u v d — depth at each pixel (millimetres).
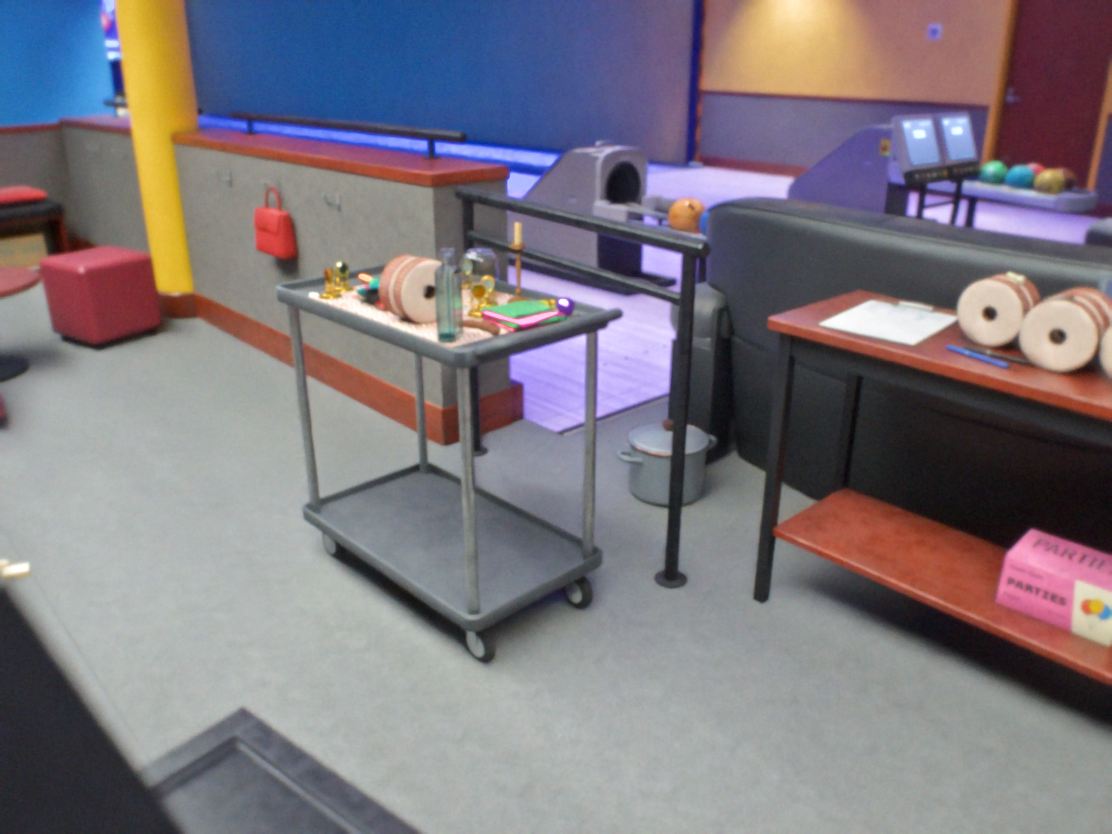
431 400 3228
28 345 4353
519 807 1684
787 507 2810
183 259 4676
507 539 2348
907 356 1813
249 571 2451
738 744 1841
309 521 2446
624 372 3973
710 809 1679
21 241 5679
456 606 2063
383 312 2075
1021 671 2051
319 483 2956
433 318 1995
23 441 3262
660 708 1945
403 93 15554
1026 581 1863
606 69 11965
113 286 4219
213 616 2252
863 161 7486
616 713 1930
